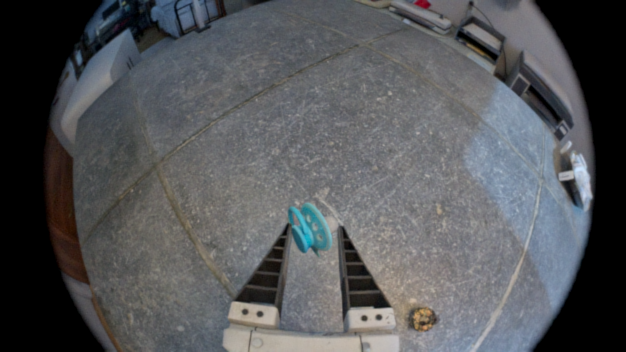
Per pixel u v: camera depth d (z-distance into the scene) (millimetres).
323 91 476
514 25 698
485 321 240
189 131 415
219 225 322
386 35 649
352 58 553
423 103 472
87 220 298
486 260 294
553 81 571
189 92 481
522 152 419
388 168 380
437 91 502
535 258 283
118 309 224
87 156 383
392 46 607
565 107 503
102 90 536
